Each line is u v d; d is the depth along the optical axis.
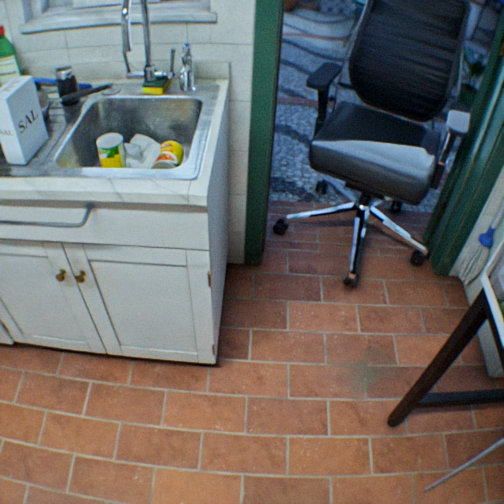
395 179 1.544
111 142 1.171
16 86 0.889
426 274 1.970
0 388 1.495
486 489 1.272
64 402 1.486
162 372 1.601
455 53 1.490
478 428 1.442
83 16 1.166
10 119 0.887
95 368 1.594
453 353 1.055
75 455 1.351
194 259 1.104
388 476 1.336
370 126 1.709
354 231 1.931
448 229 1.827
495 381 1.578
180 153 1.208
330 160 1.625
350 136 1.645
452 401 1.302
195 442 1.419
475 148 1.543
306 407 1.522
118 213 0.997
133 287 1.220
